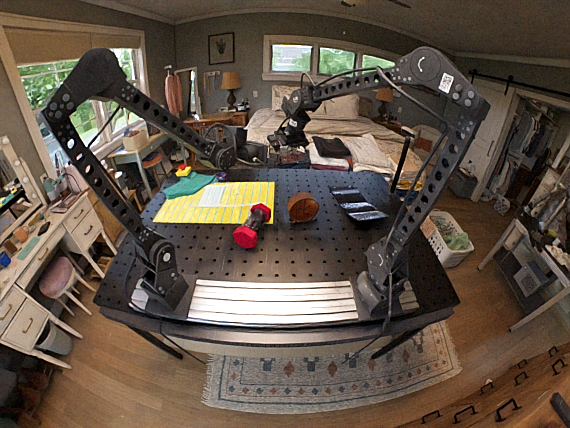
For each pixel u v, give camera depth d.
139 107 0.262
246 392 0.878
